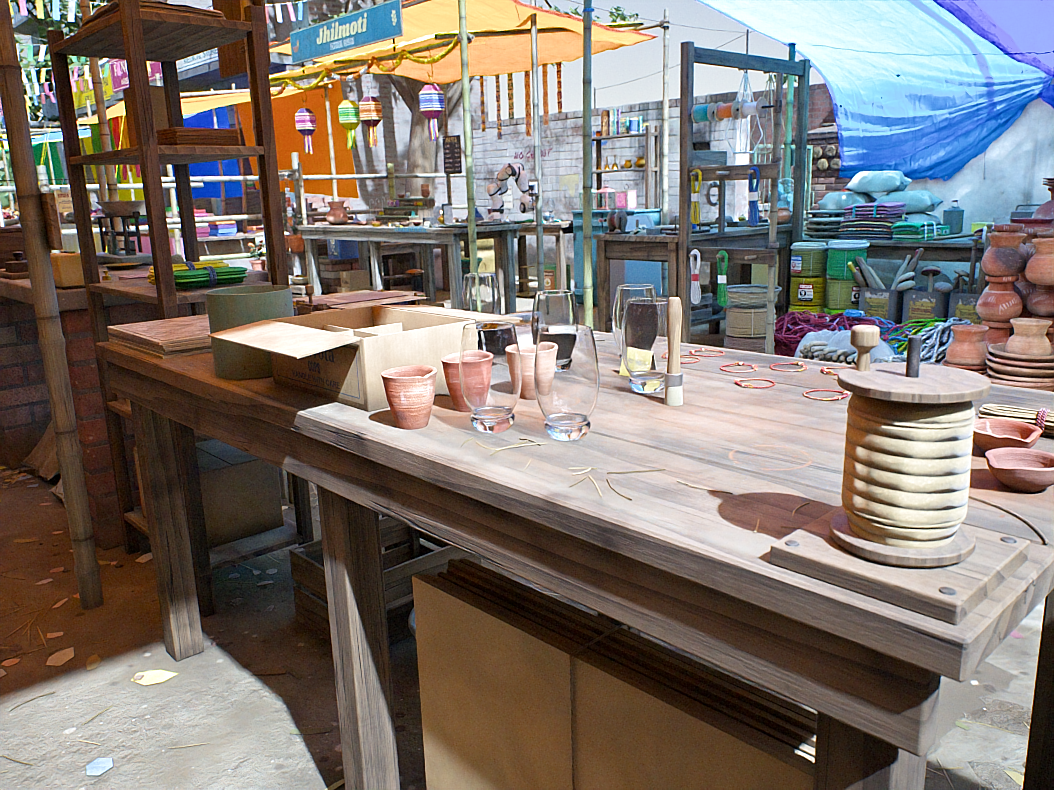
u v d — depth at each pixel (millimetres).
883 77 6662
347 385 1269
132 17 1929
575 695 1054
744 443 1033
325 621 2115
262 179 2222
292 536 2432
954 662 590
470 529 1005
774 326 4987
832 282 5281
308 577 2142
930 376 663
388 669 1407
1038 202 6475
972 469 914
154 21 1976
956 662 589
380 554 1360
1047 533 748
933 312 4862
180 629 2045
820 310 5469
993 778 1565
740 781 887
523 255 8957
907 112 6797
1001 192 6650
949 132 6691
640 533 788
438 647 1261
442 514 1042
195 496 2198
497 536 968
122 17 1932
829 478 903
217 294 1463
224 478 2362
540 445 1049
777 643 710
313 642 2123
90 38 2155
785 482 895
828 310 5339
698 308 5356
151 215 2022
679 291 4901
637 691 973
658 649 1055
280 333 1305
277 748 1720
